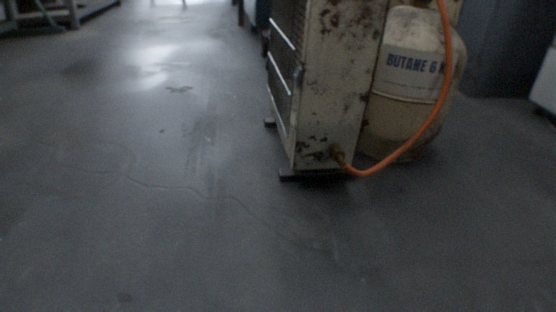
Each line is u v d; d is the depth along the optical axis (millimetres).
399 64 600
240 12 1923
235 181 648
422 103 627
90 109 897
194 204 584
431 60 578
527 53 1066
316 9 446
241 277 458
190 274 457
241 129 838
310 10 446
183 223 542
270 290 442
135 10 2408
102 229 518
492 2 973
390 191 645
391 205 609
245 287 444
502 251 513
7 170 633
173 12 2348
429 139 693
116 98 969
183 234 521
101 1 2182
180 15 2243
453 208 607
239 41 1646
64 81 1081
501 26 992
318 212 583
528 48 1055
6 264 437
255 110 942
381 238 535
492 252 511
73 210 550
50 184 606
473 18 1069
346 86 522
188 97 999
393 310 421
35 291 407
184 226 537
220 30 1854
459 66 606
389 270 479
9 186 590
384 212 591
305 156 590
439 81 603
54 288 415
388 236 539
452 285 455
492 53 1046
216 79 1148
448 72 572
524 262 491
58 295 407
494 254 507
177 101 969
